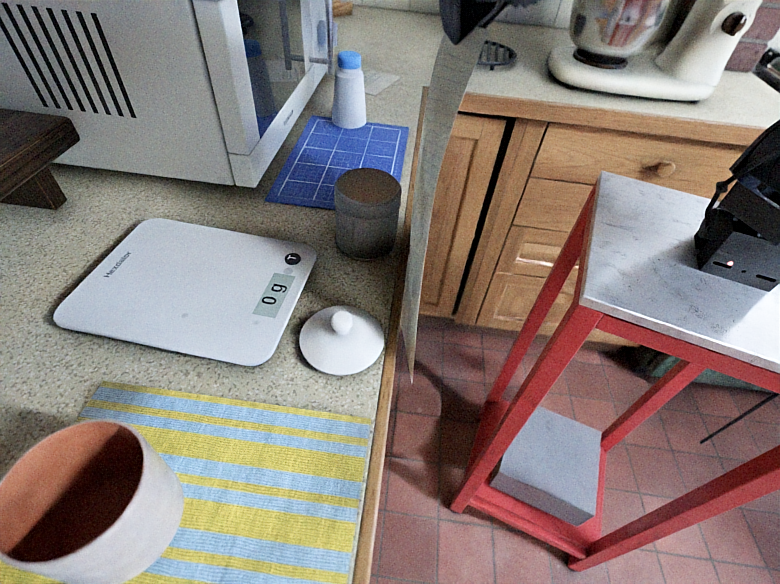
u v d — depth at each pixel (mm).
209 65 443
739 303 498
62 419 337
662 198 649
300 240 509
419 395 1390
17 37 445
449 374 1455
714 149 918
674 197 653
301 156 639
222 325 391
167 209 532
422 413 1346
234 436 334
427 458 1247
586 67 905
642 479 1249
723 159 932
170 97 474
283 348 399
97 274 424
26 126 456
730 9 810
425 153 336
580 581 1059
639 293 497
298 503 304
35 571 206
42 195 496
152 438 328
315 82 782
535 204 1074
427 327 1593
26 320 400
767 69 1126
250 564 276
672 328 467
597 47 867
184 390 362
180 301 407
